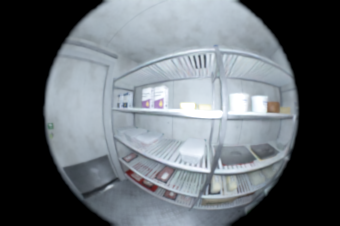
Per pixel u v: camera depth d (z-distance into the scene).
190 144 0.543
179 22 0.398
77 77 0.349
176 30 0.514
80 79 0.399
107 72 0.714
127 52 0.814
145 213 0.283
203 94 0.759
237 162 0.290
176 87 0.886
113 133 0.798
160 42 0.715
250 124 0.524
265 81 0.347
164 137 0.939
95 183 0.358
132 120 1.199
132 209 0.291
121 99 0.798
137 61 1.118
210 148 0.686
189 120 0.831
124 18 0.238
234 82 0.599
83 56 0.294
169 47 0.821
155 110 0.473
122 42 0.580
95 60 0.478
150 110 0.491
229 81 0.625
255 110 0.286
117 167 0.795
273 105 0.199
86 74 0.464
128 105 0.743
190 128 0.828
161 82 0.933
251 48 0.364
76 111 0.402
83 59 0.326
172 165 0.434
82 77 0.420
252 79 0.460
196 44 0.712
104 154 0.716
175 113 0.420
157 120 1.011
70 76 0.243
